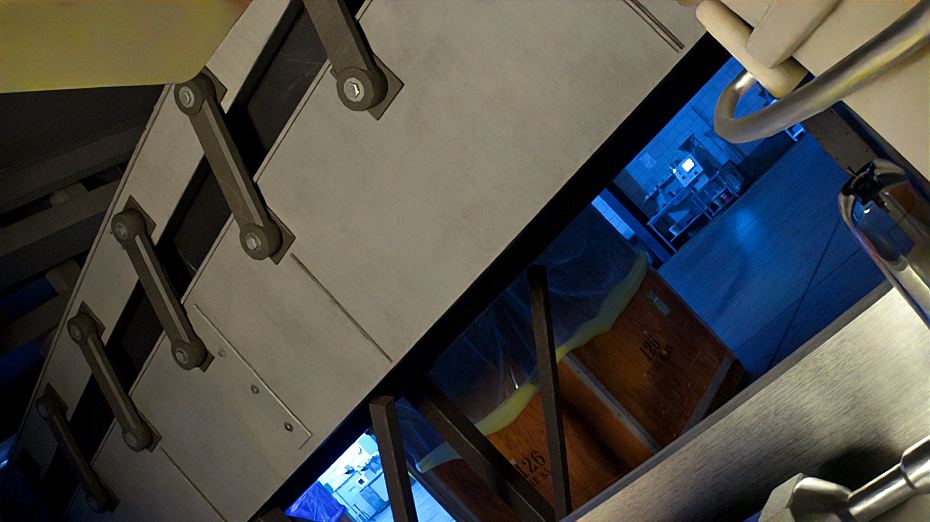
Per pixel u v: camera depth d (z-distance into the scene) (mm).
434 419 2861
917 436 439
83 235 3102
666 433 4530
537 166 1506
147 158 1980
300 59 1794
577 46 1391
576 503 4766
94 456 2585
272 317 1959
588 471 4655
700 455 511
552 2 1383
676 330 5162
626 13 1331
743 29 213
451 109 1547
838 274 5293
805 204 9005
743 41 213
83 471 2585
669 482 528
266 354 2015
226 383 2127
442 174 1605
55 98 2740
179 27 91
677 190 19028
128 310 2347
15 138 2729
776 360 4882
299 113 1714
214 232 2105
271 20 1666
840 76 124
